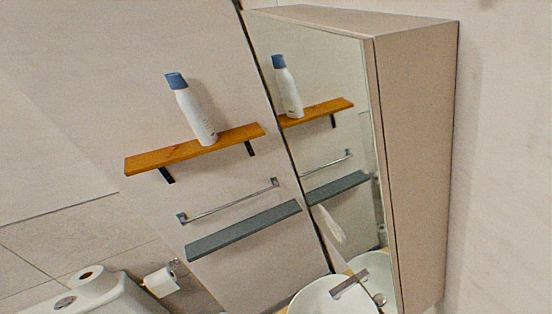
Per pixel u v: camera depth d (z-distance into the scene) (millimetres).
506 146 396
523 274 479
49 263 1275
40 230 1207
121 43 1030
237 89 1298
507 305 555
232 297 1816
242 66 1268
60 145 1131
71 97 1023
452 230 603
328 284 1226
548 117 329
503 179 426
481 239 534
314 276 2187
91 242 1321
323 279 1206
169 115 1196
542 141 348
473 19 354
